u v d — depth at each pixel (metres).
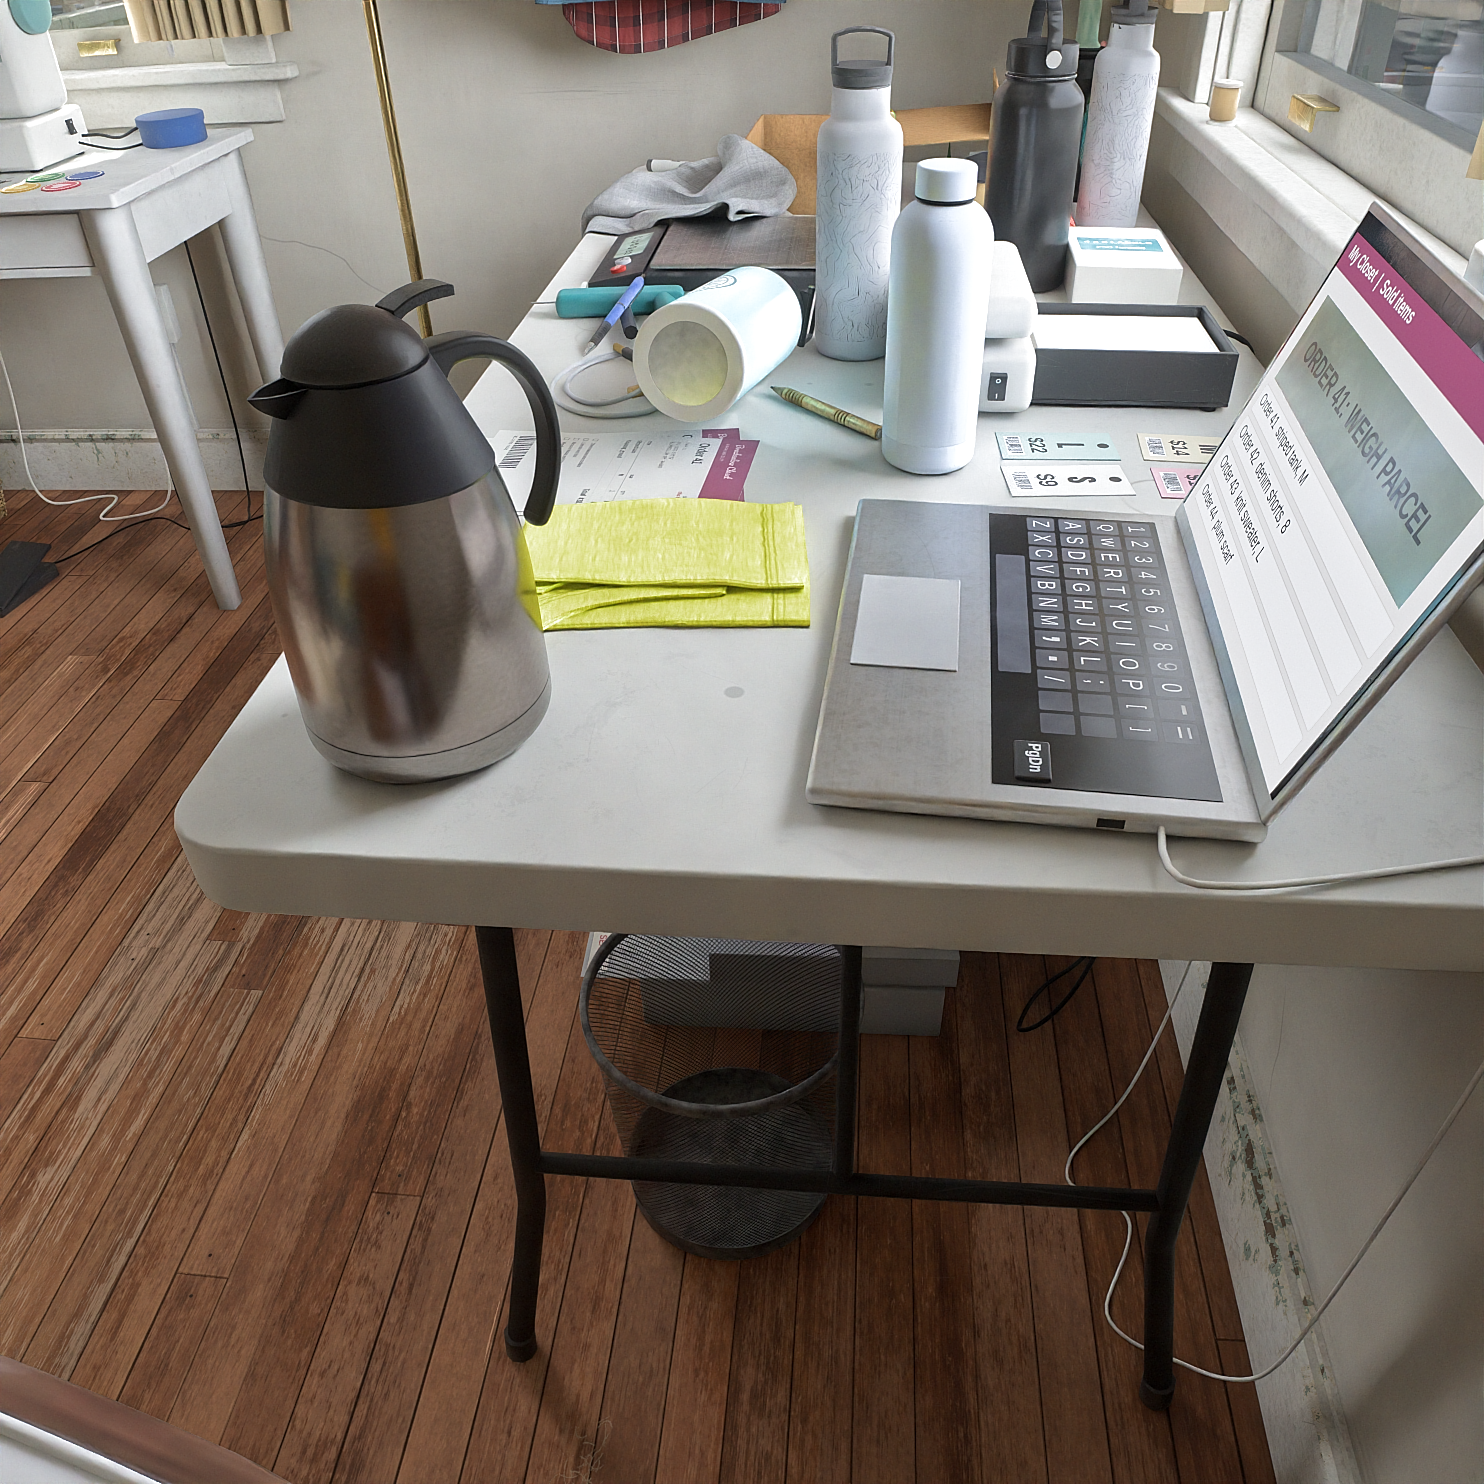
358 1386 1.074
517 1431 1.040
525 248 2.241
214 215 2.060
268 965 1.491
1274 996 1.104
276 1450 1.028
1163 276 1.143
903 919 0.556
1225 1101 1.182
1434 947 0.537
